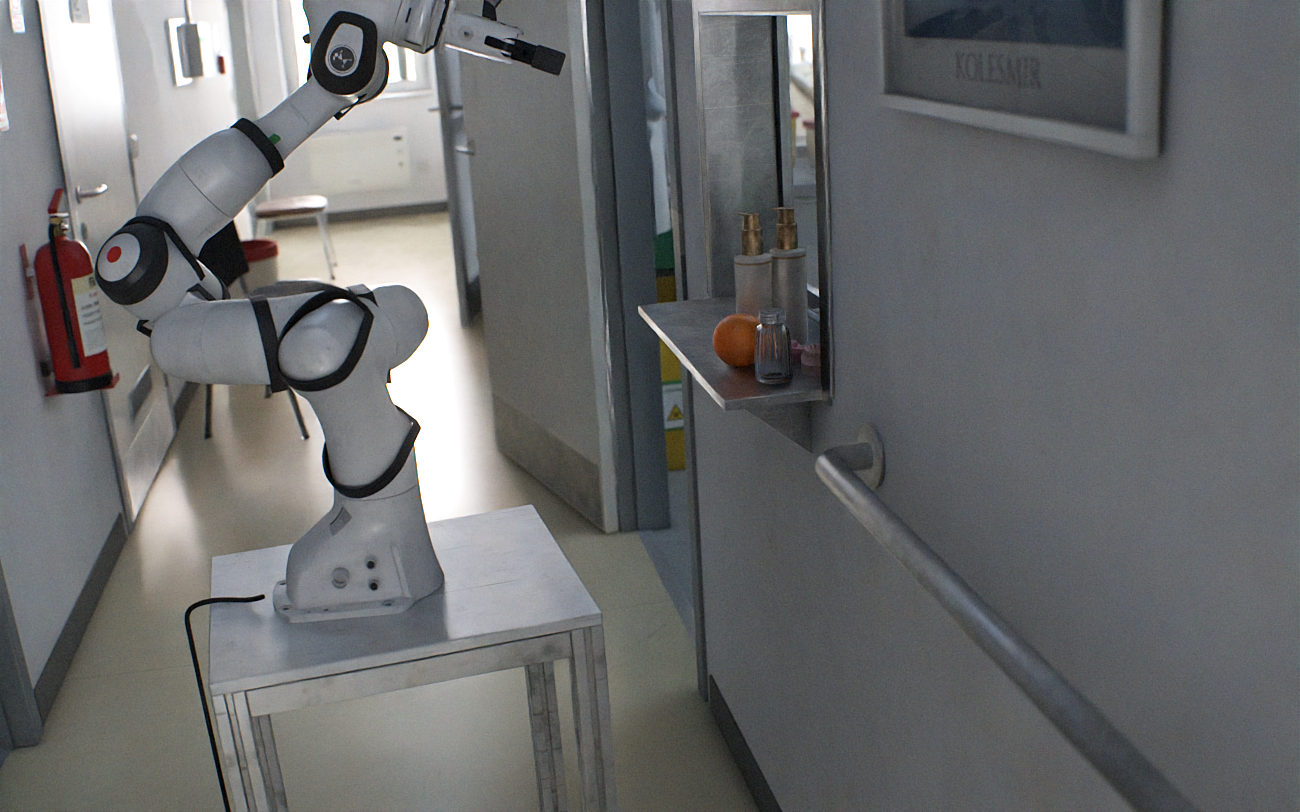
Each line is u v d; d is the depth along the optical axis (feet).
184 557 12.212
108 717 9.350
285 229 31.498
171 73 18.498
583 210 11.214
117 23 14.883
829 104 5.176
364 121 31.282
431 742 8.859
